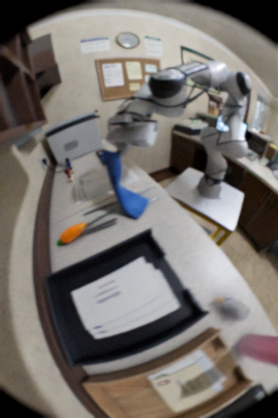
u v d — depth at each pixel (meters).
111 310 0.237
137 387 0.098
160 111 0.316
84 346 0.176
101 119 1.107
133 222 0.405
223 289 0.240
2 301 0.106
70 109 0.861
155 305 0.240
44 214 0.430
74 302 0.253
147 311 0.232
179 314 0.221
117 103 1.033
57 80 0.467
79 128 0.686
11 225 0.239
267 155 2.365
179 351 0.152
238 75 0.155
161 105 0.269
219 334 0.153
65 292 0.270
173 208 0.424
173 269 0.293
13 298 0.140
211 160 0.517
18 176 0.329
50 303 0.208
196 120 1.372
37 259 0.280
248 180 0.909
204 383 0.075
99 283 0.281
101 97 0.908
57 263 0.332
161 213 0.416
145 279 0.280
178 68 0.167
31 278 0.239
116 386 0.099
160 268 0.299
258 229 0.966
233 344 0.136
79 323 0.217
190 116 1.492
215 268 0.280
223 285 0.247
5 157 0.244
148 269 0.295
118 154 0.354
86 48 0.354
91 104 0.925
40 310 0.188
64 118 0.901
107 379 0.101
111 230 0.394
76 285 0.283
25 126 0.112
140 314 0.229
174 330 0.180
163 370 0.128
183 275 0.285
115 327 0.213
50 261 0.339
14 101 0.092
